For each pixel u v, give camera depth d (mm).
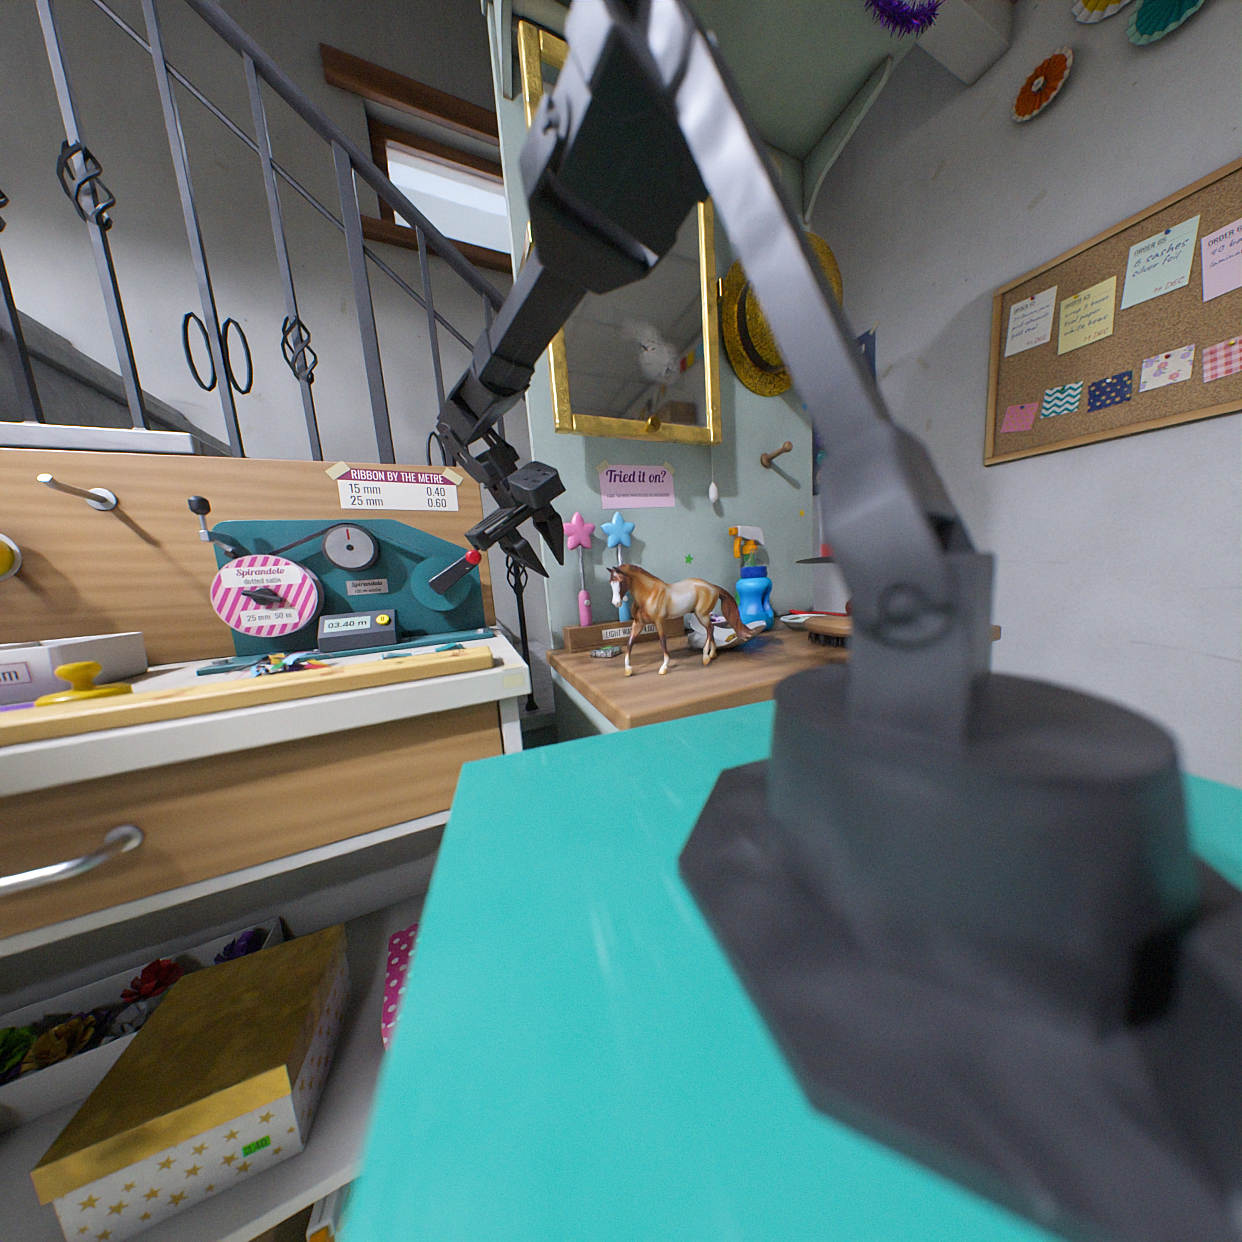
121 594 514
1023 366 1151
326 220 1306
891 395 1503
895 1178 89
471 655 362
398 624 545
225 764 304
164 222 1153
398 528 569
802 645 640
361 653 501
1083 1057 100
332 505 600
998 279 1185
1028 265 1123
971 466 1300
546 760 302
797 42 686
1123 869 99
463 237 1550
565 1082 110
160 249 1154
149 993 515
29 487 473
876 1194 87
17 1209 368
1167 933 110
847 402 149
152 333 1163
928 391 1388
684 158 223
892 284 1454
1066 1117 90
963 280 1262
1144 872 101
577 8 182
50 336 815
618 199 234
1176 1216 76
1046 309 1094
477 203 1559
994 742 120
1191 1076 83
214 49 1163
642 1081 109
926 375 1388
